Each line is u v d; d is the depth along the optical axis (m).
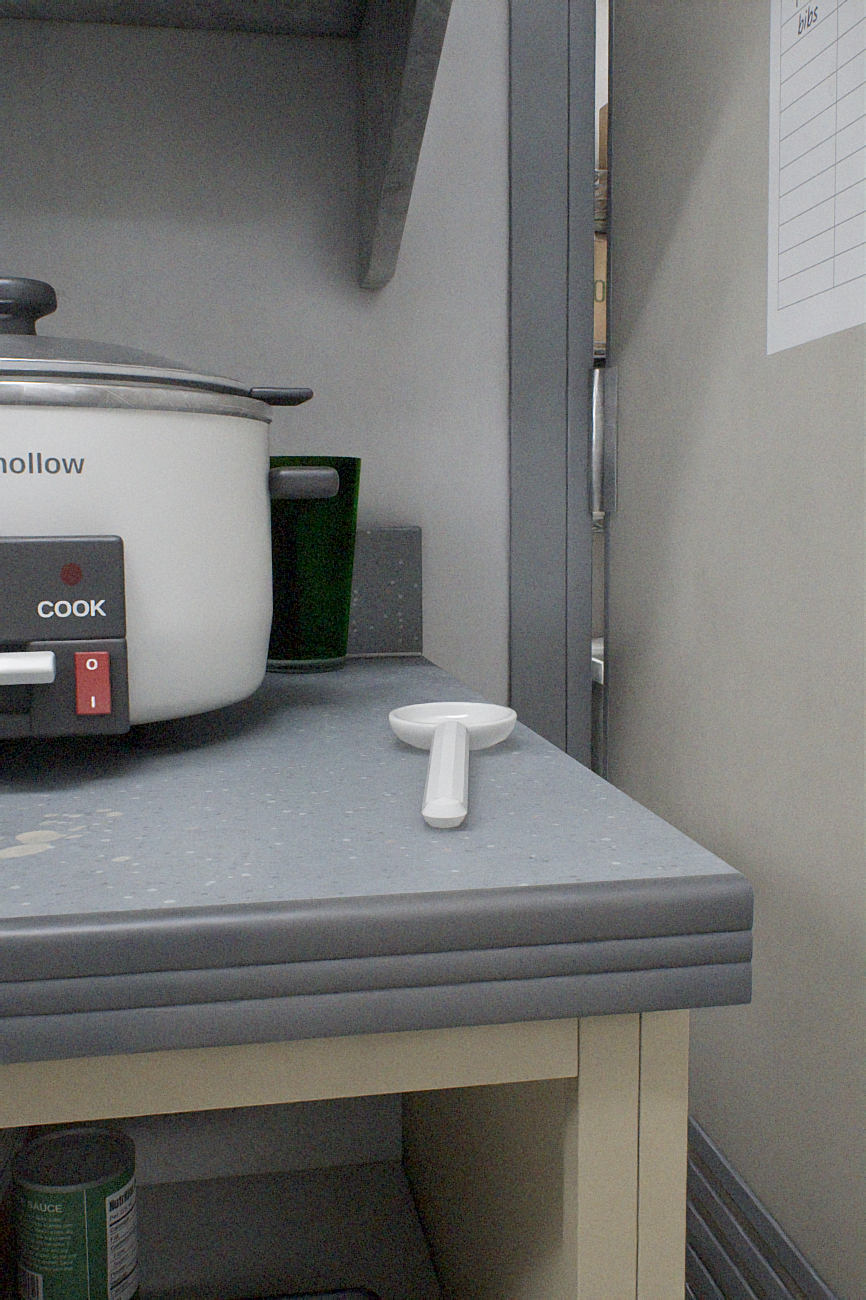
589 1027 0.438
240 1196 0.981
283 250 0.962
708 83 0.785
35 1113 0.406
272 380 0.971
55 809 0.493
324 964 0.369
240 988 0.365
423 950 0.374
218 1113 1.005
